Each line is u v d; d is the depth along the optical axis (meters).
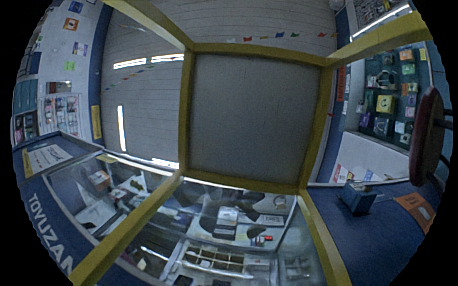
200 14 1.978
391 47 0.110
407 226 0.149
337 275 0.118
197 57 0.402
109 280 0.097
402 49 0.494
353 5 1.046
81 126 2.156
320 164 2.205
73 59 1.603
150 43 2.212
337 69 1.816
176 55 2.132
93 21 1.710
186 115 0.418
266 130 0.420
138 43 2.243
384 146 0.697
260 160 0.443
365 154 1.171
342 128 1.298
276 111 0.403
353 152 1.396
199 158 0.474
